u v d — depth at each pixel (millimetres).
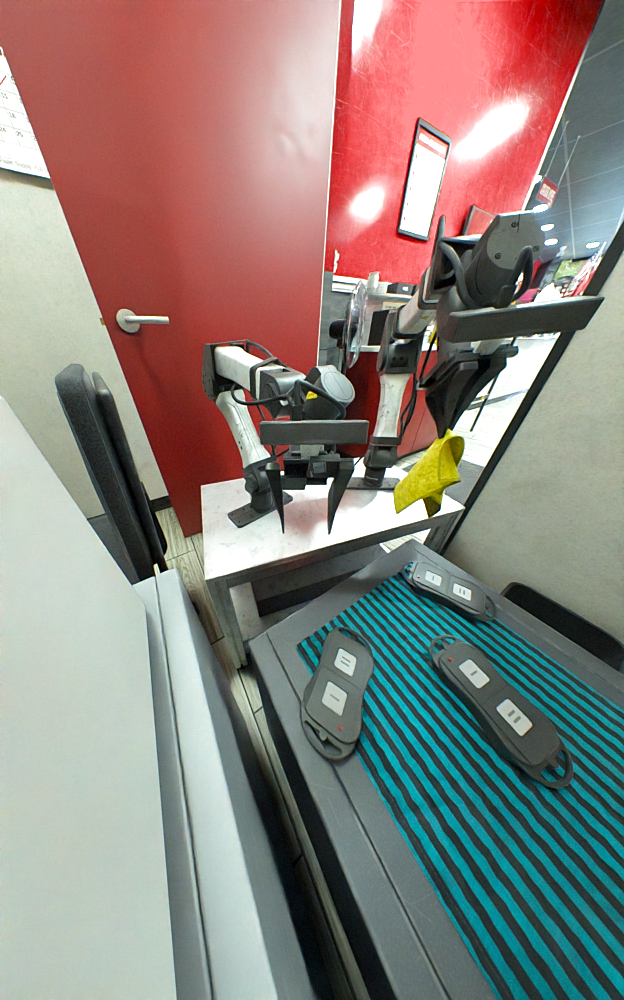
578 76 1824
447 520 645
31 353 896
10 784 52
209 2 537
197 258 739
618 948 154
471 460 2000
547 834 190
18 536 81
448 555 841
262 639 322
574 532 549
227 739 187
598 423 473
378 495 695
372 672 270
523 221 240
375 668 289
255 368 388
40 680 70
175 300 762
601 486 494
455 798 206
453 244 309
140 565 430
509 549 673
